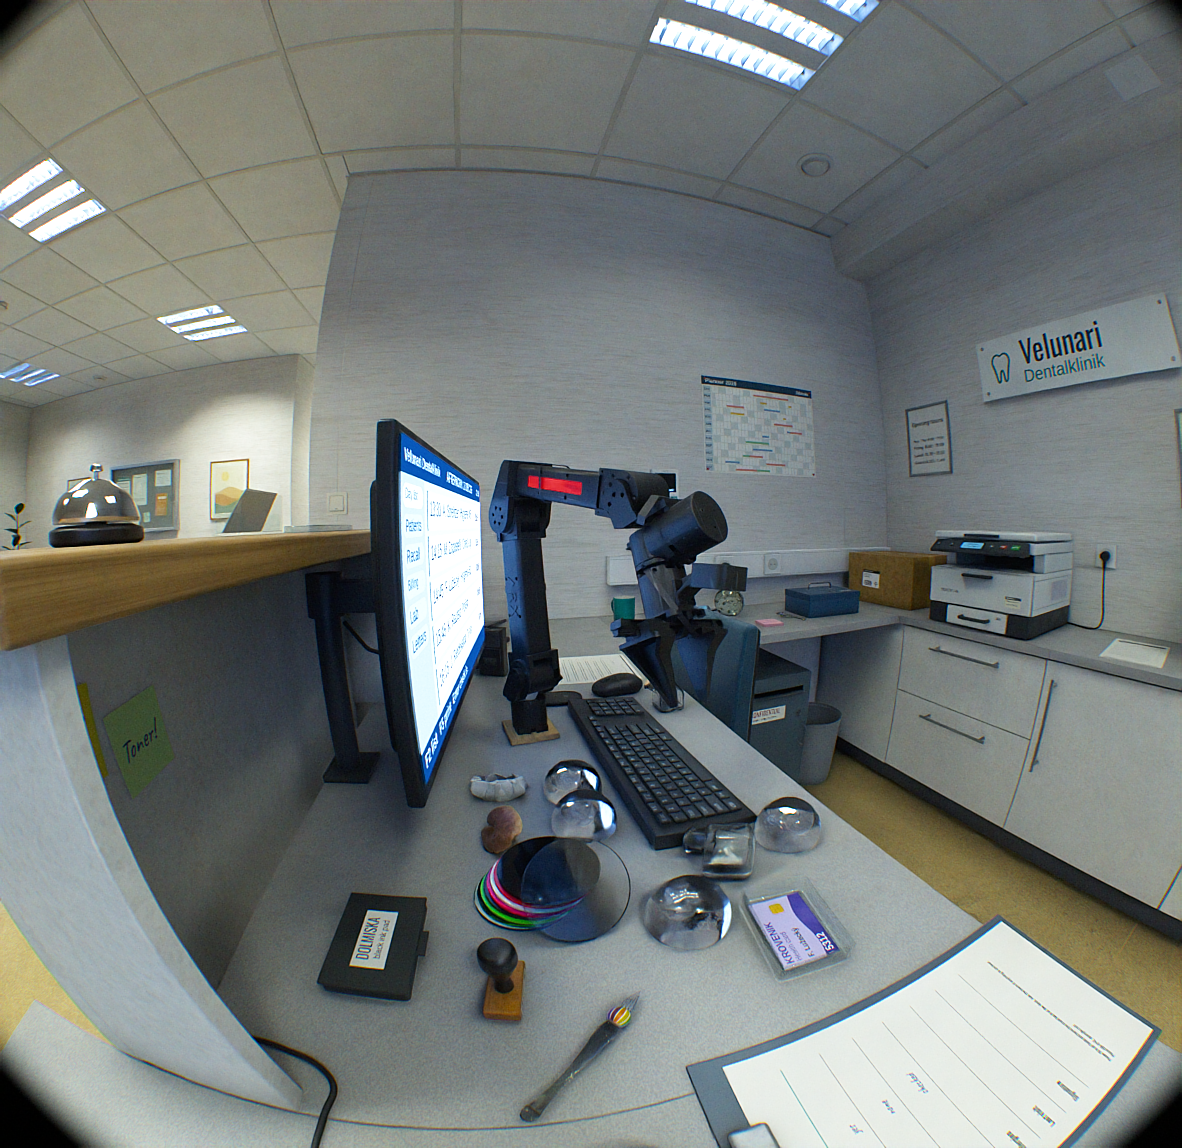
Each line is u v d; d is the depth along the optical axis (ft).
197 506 10.330
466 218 5.095
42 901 0.204
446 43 2.709
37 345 4.983
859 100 3.236
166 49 1.228
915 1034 0.501
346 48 2.408
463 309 5.200
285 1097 0.310
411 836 1.469
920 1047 0.458
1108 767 2.157
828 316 6.486
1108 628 3.148
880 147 3.961
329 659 1.820
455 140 4.347
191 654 1.072
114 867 0.279
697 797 1.681
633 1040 0.672
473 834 1.526
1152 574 2.599
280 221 5.167
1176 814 1.304
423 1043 0.612
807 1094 0.438
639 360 5.776
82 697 0.570
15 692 0.231
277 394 10.783
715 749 2.224
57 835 0.239
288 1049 0.464
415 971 0.836
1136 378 2.547
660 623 1.507
